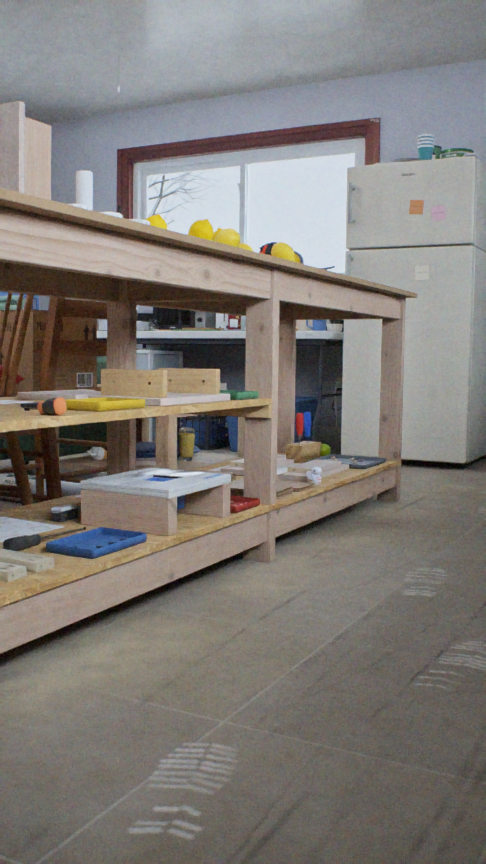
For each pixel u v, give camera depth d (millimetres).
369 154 5382
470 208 4322
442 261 4409
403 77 5255
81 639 1736
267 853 989
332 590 2133
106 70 5344
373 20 4477
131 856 978
